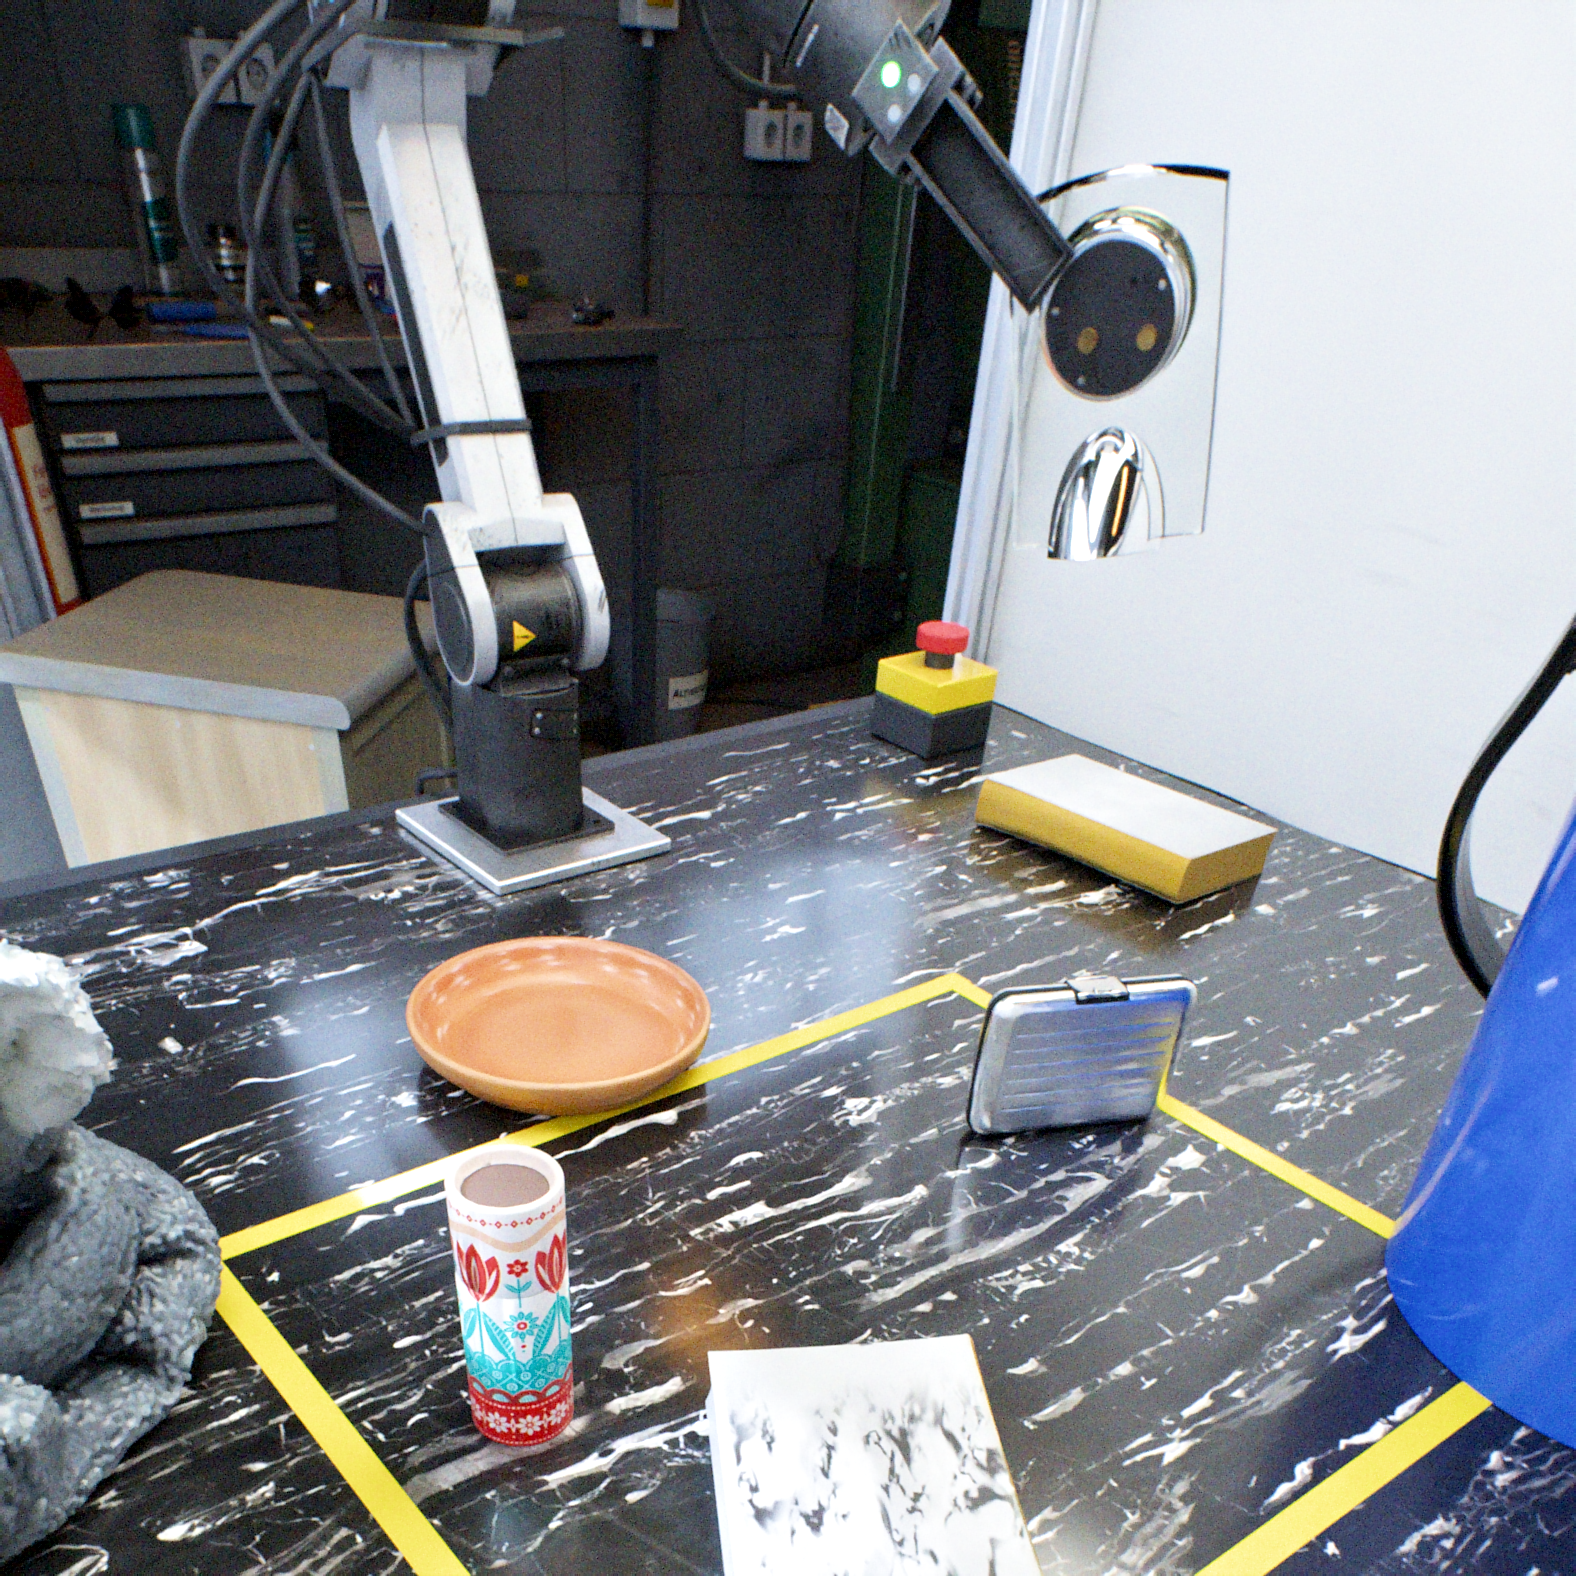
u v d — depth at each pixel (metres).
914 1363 0.517
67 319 2.265
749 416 3.396
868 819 0.978
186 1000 0.746
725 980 0.794
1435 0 0.768
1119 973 0.824
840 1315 0.582
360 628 1.884
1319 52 0.817
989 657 1.164
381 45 0.708
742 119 3.009
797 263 3.257
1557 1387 0.535
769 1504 0.465
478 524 0.792
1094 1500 0.512
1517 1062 0.514
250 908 0.829
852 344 2.819
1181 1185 0.665
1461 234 0.795
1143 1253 0.624
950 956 0.830
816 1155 0.669
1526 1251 0.524
